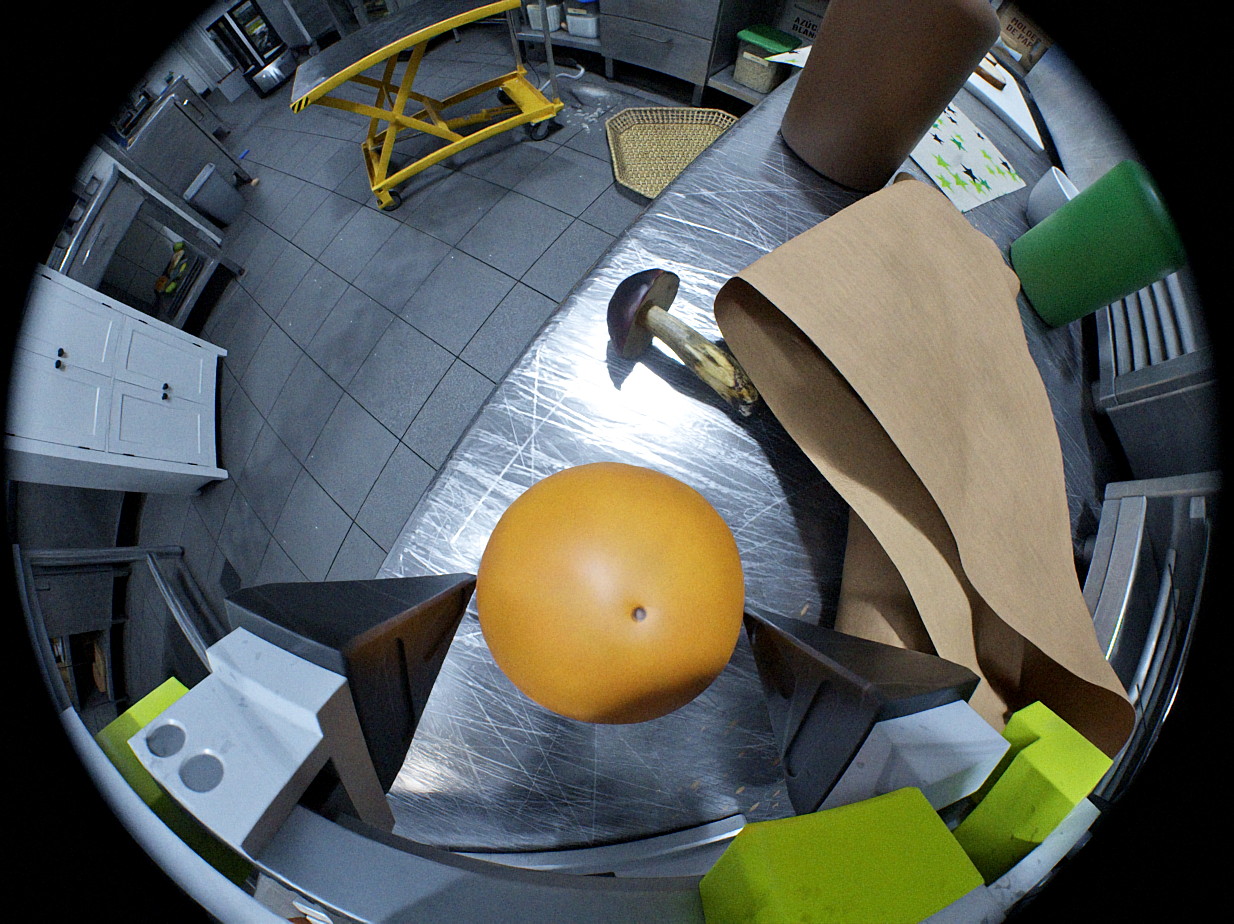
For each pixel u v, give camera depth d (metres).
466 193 1.125
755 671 0.129
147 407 0.649
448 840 0.119
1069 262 0.099
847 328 0.090
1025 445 0.092
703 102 1.121
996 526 0.085
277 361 1.070
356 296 1.088
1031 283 0.136
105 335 0.436
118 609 0.947
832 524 0.134
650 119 1.131
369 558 0.998
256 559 0.995
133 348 0.572
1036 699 0.087
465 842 0.119
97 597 0.691
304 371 1.062
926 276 0.096
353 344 1.068
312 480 1.023
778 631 0.078
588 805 0.123
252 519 1.010
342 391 1.052
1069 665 0.052
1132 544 0.077
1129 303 0.088
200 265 0.901
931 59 0.057
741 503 0.136
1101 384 0.117
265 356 1.074
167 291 0.824
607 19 0.837
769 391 0.124
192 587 0.979
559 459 0.138
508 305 1.072
